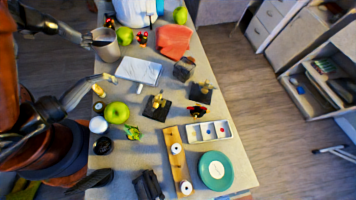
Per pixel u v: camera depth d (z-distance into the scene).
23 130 0.254
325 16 1.407
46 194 1.175
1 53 0.176
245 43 2.180
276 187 1.297
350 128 1.548
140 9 0.755
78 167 0.807
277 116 1.630
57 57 1.829
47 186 1.198
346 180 1.371
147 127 0.572
